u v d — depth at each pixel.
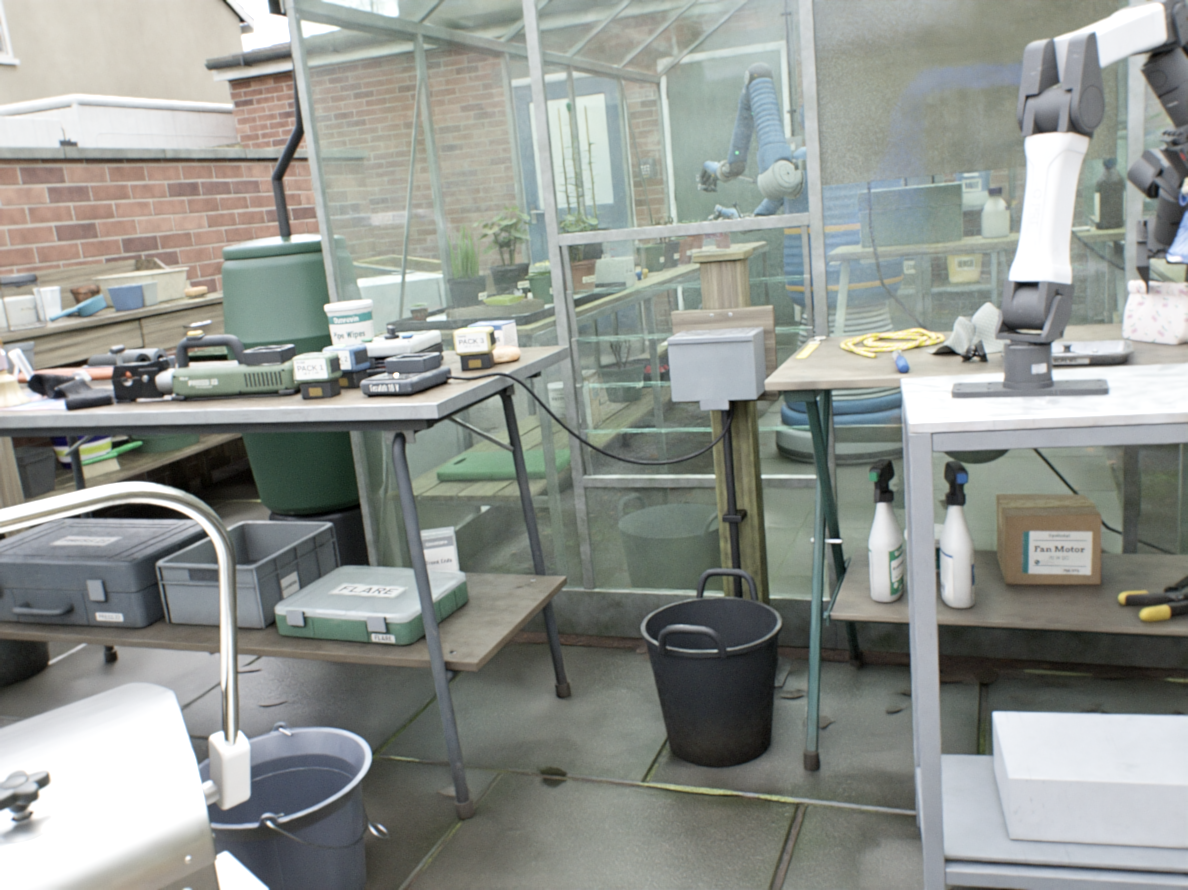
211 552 2.455
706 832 1.914
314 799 1.950
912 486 1.422
